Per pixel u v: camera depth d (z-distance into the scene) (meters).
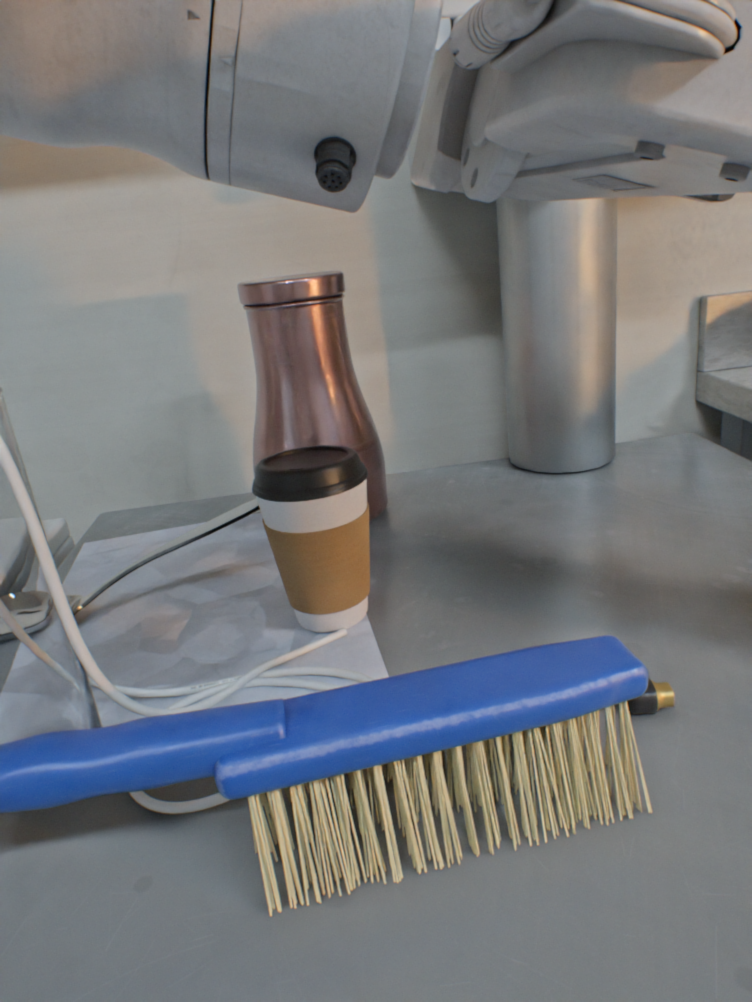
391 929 0.233
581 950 0.220
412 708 0.247
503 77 0.179
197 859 0.268
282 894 0.250
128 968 0.230
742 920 0.223
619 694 0.257
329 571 0.387
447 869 0.252
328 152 0.180
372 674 0.369
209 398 0.701
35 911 0.254
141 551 0.560
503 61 0.164
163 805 0.288
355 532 0.387
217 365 0.690
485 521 0.546
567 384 0.596
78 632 0.272
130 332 0.670
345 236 0.661
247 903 0.248
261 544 0.548
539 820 0.269
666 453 0.652
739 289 0.722
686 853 0.248
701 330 0.723
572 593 0.428
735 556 0.450
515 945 0.223
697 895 0.233
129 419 0.699
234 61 0.167
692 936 0.220
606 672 0.257
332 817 0.281
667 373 0.746
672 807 0.268
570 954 0.219
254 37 0.164
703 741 0.299
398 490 0.633
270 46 0.165
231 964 0.227
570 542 0.495
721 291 0.720
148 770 0.229
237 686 0.357
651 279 0.708
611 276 0.580
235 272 0.661
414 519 0.565
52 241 0.634
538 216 0.552
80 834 0.286
